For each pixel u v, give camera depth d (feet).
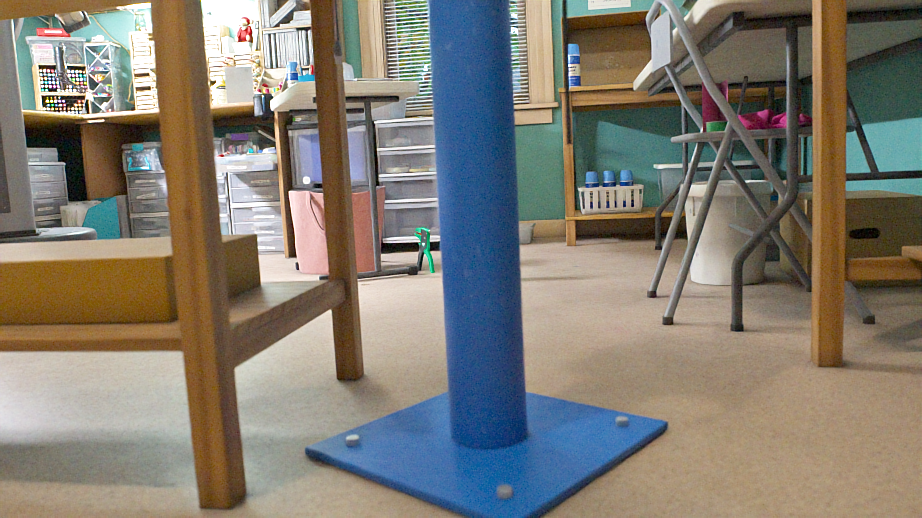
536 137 12.543
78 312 3.153
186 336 2.786
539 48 12.292
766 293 6.652
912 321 5.298
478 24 3.018
